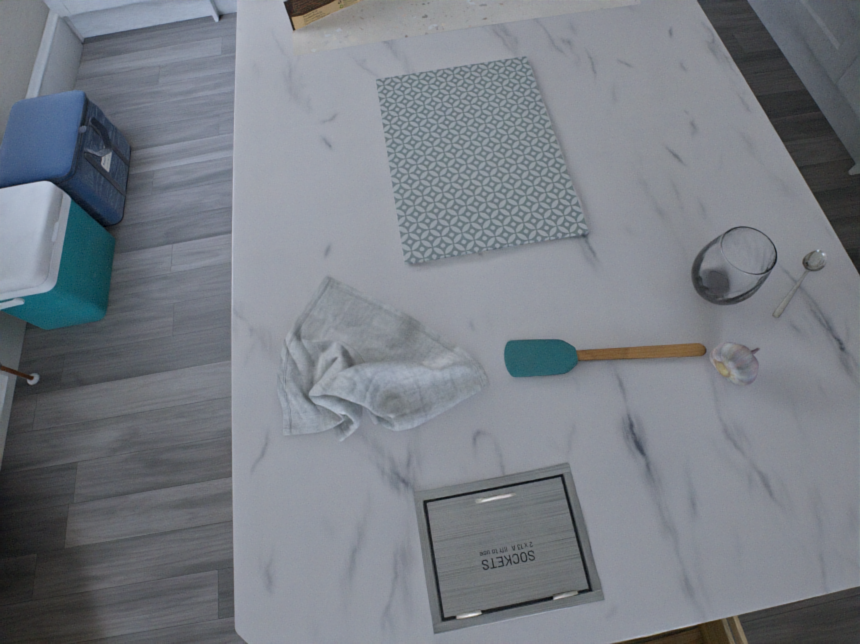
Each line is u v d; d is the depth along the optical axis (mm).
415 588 560
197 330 1692
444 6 967
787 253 718
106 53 2297
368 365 626
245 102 880
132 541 1421
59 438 1553
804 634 1269
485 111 840
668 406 634
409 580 563
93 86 2208
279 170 813
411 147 814
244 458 626
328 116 858
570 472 604
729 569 555
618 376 653
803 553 558
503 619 543
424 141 818
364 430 636
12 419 1583
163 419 1568
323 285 721
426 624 544
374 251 743
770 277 703
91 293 1661
